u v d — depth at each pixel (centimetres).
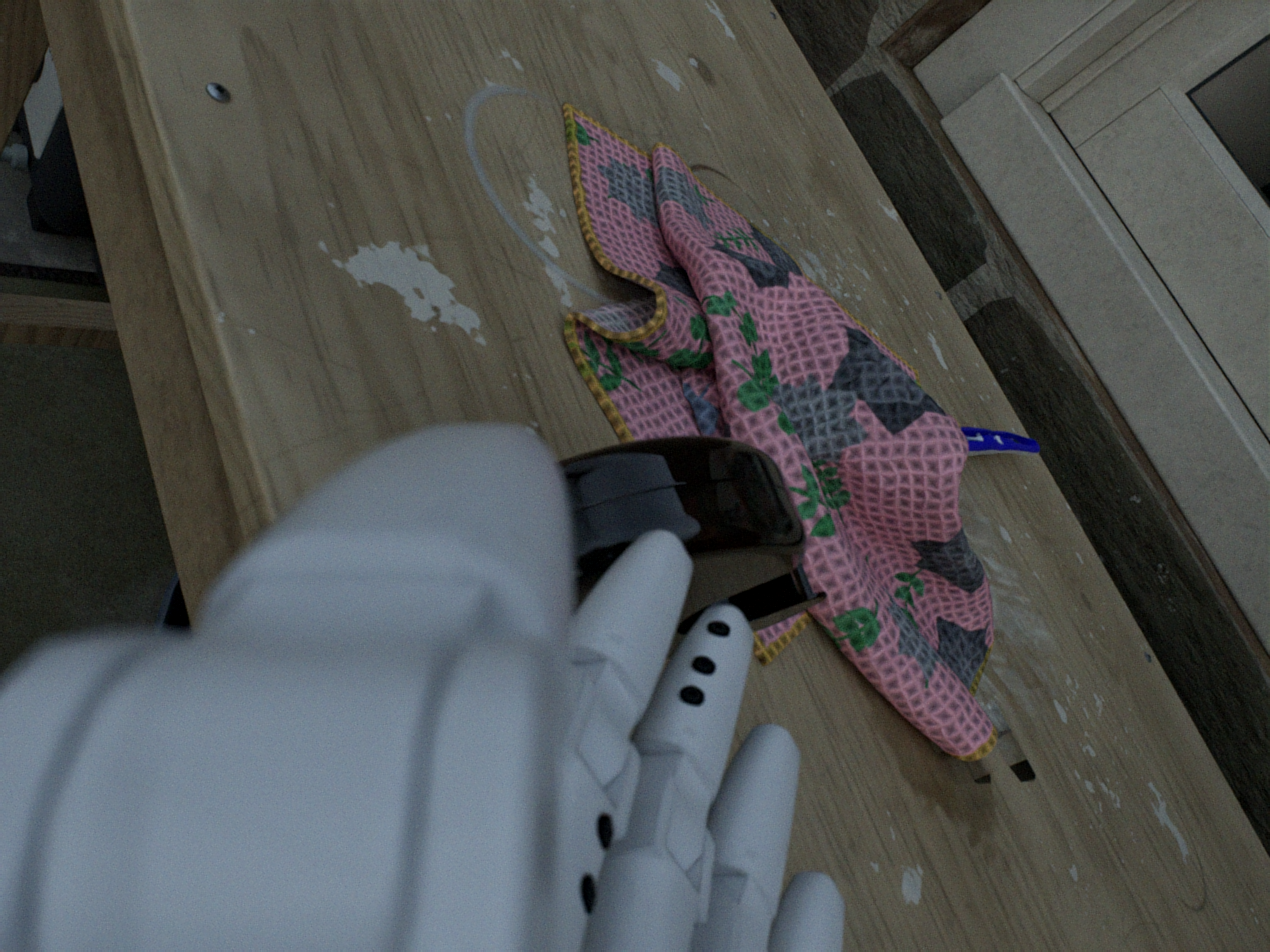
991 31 73.2
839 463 33.0
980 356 62.9
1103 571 57.8
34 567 85.5
